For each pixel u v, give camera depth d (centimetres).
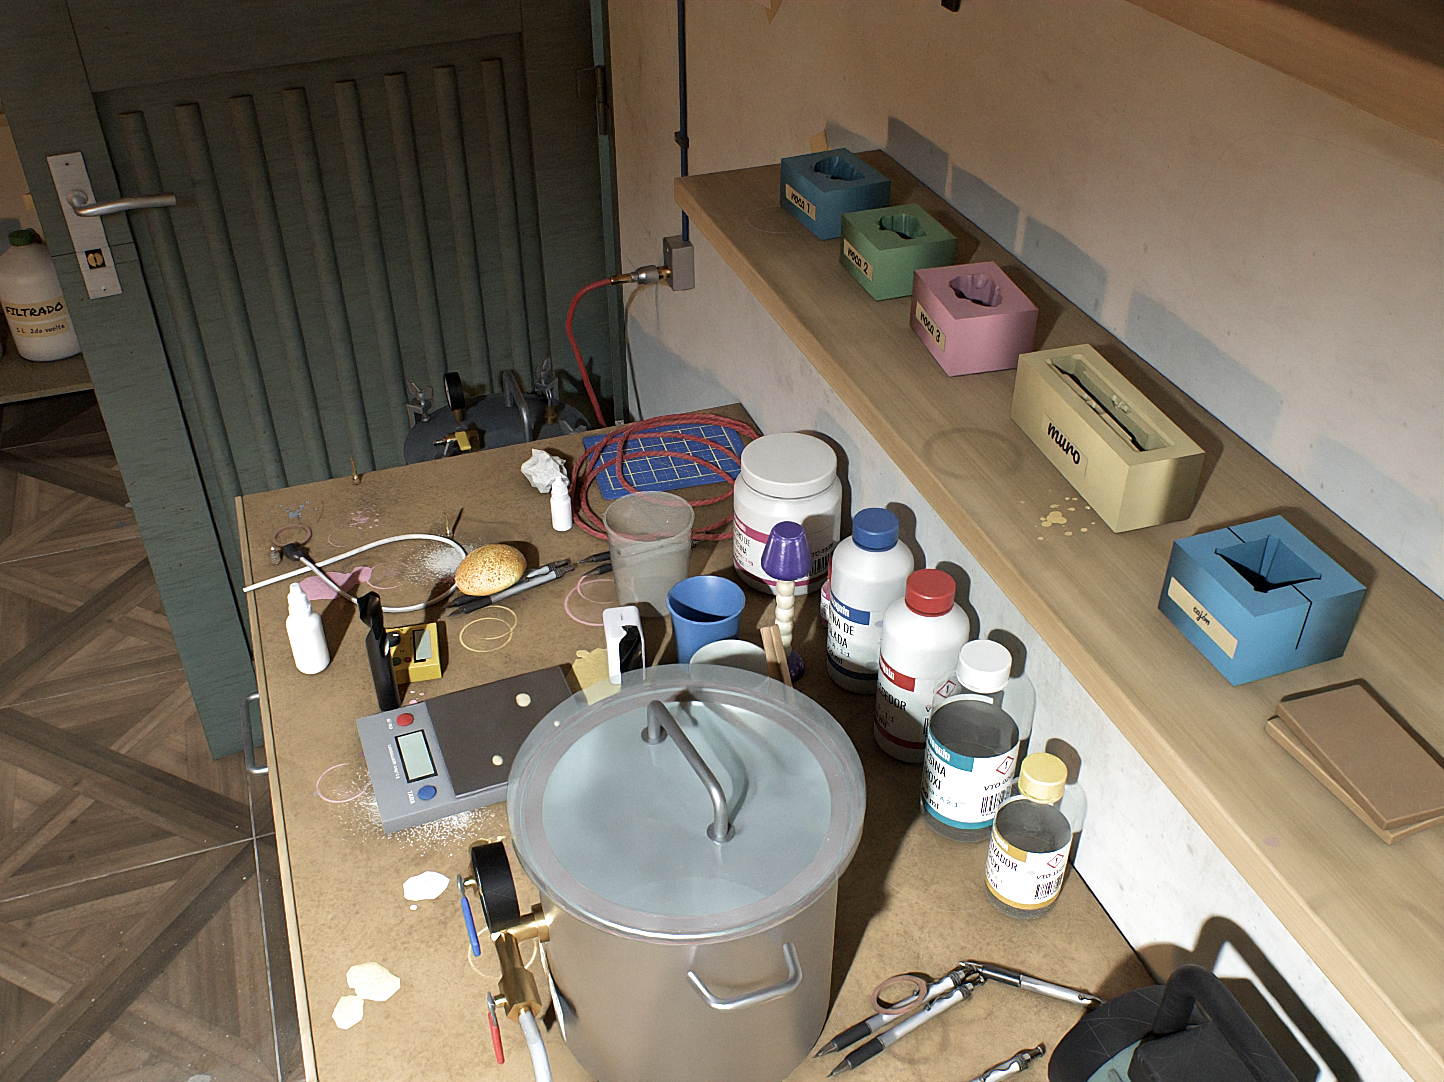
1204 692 61.6
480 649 131.3
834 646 124.2
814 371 142.8
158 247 186.9
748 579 137.7
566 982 90.2
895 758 119.2
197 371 198.7
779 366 152.8
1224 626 61.5
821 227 100.4
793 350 147.5
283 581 140.1
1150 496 70.4
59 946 207.6
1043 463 76.8
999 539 71.1
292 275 197.8
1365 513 71.1
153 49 172.4
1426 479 66.7
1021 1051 96.2
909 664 111.9
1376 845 54.4
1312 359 72.5
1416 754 56.8
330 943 104.0
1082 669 64.4
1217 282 78.5
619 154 200.2
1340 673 62.6
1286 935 85.1
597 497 151.8
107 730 245.1
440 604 136.8
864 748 120.2
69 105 171.7
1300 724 58.2
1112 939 103.7
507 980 86.0
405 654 128.1
